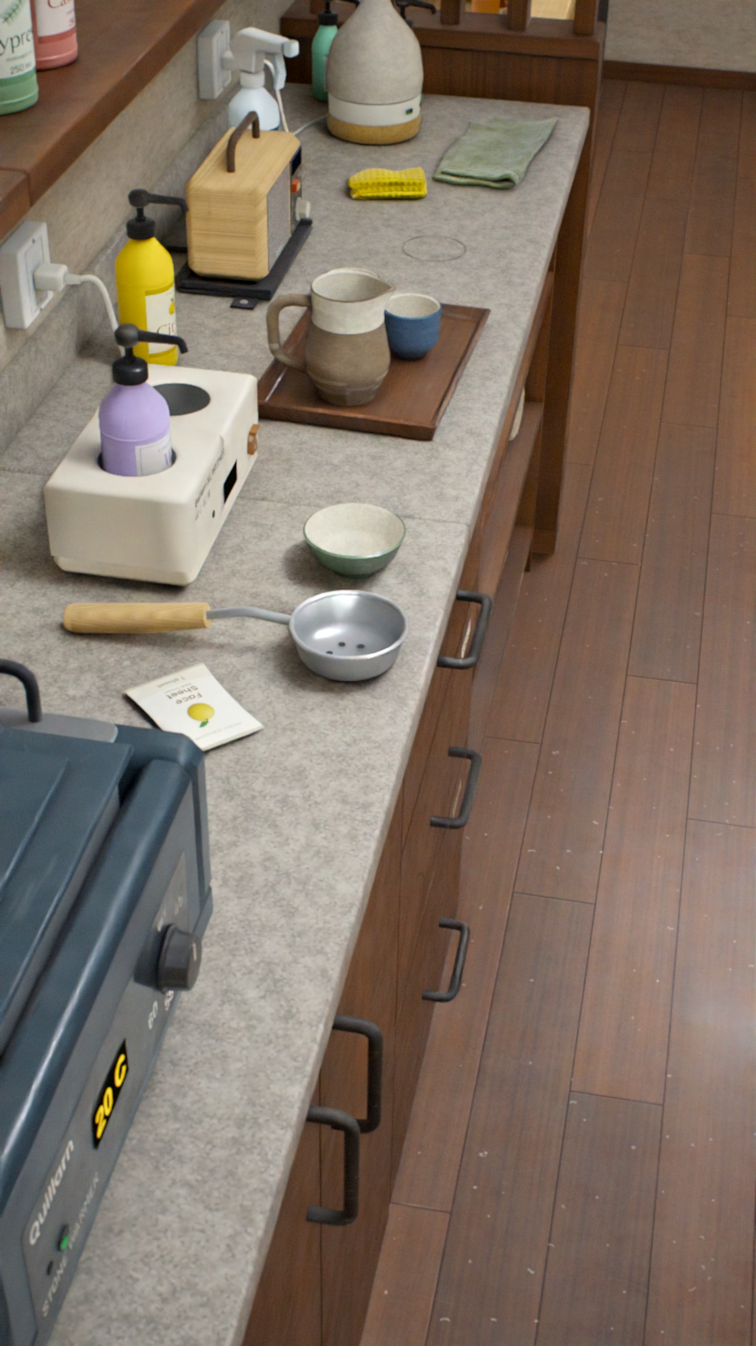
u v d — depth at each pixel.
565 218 2.849
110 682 1.485
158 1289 1.016
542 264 2.204
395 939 1.680
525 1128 2.180
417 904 1.838
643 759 2.768
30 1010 0.951
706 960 2.419
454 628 1.848
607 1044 2.293
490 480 2.298
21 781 1.063
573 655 2.989
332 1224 1.330
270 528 1.687
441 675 1.782
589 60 2.690
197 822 1.158
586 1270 2.017
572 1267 2.020
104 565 1.587
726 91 5.397
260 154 2.111
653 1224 2.069
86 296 1.978
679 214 4.583
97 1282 1.018
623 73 5.442
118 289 1.892
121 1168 1.084
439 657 1.729
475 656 1.733
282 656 1.519
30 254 1.763
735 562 3.235
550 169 2.468
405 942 1.770
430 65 2.741
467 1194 2.099
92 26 1.388
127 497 1.536
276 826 1.342
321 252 2.218
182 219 2.296
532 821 2.645
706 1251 2.040
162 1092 1.133
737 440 3.608
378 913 1.526
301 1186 1.287
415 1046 2.018
